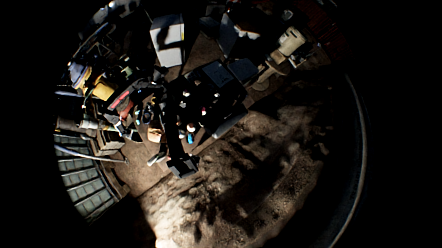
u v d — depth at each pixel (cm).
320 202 30.8
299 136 88.1
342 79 112.7
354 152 30.9
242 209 56.5
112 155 101.8
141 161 119.2
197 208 73.1
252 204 57.4
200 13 160.8
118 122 37.8
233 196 74.7
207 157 134.0
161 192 103.6
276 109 157.1
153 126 59.7
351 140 42.3
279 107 157.3
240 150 124.9
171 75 152.7
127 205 86.4
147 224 60.4
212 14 164.1
